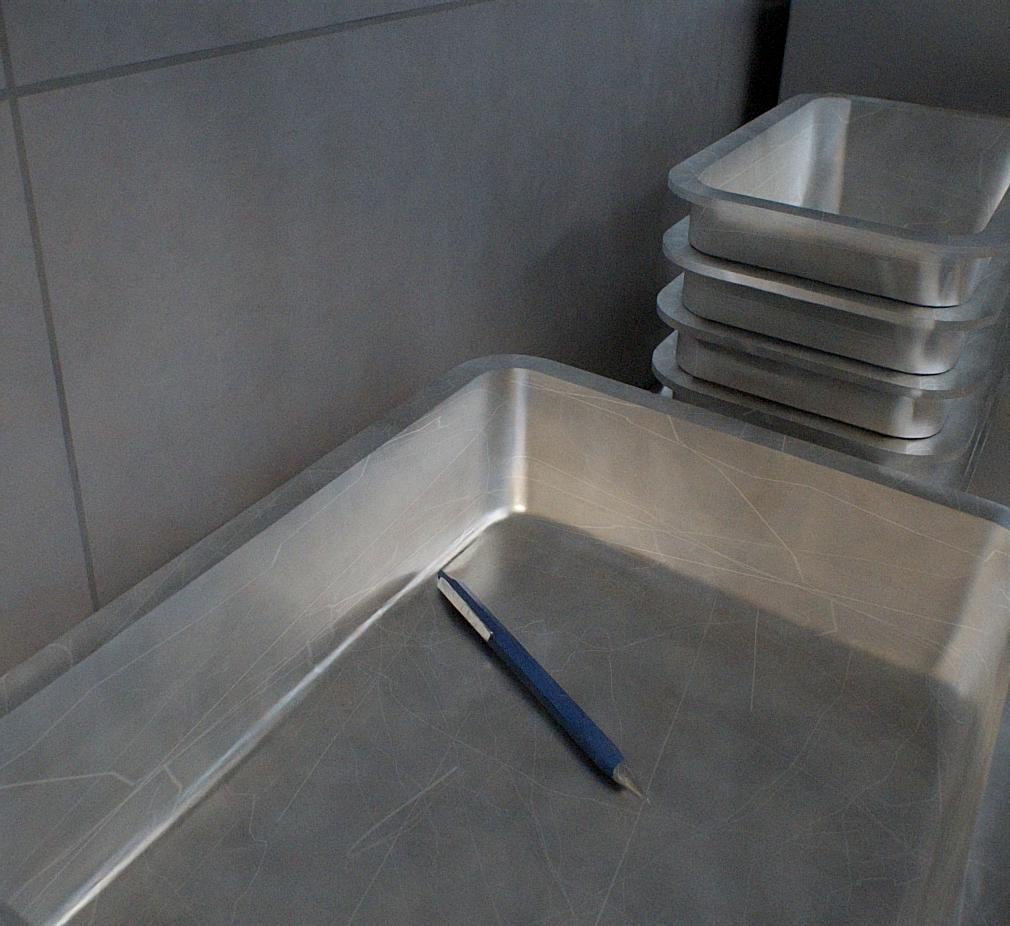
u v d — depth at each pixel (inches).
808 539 16.30
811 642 16.50
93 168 12.63
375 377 18.87
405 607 16.92
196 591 13.06
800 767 14.29
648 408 17.31
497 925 12.07
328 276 17.03
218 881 12.46
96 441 13.64
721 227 18.90
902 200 25.63
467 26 18.81
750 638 16.57
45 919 11.74
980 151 24.42
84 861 12.14
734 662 16.08
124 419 13.97
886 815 13.62
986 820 10.15
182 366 14.67
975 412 19.36
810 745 14.64
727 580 17.27
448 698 15.22
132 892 12.29
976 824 10.11
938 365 17.81
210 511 15.87
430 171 18.87
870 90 30.38
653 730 14.80
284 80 15.10
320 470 15.31
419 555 17.36
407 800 13.59
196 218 14.25
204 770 13.63
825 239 17.90
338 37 15.89
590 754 14.16
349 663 15.76
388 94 17.28
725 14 29.91
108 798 12.32
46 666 11.59
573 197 24.16
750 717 15.08
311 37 15.38
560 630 16.60
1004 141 24.08
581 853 12.97
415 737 14.54
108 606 12.51
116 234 13.15
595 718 14.97
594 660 16.02
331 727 14.66
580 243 25.07
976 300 17.71
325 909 12.18
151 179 13.43
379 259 18.14
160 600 12.64
